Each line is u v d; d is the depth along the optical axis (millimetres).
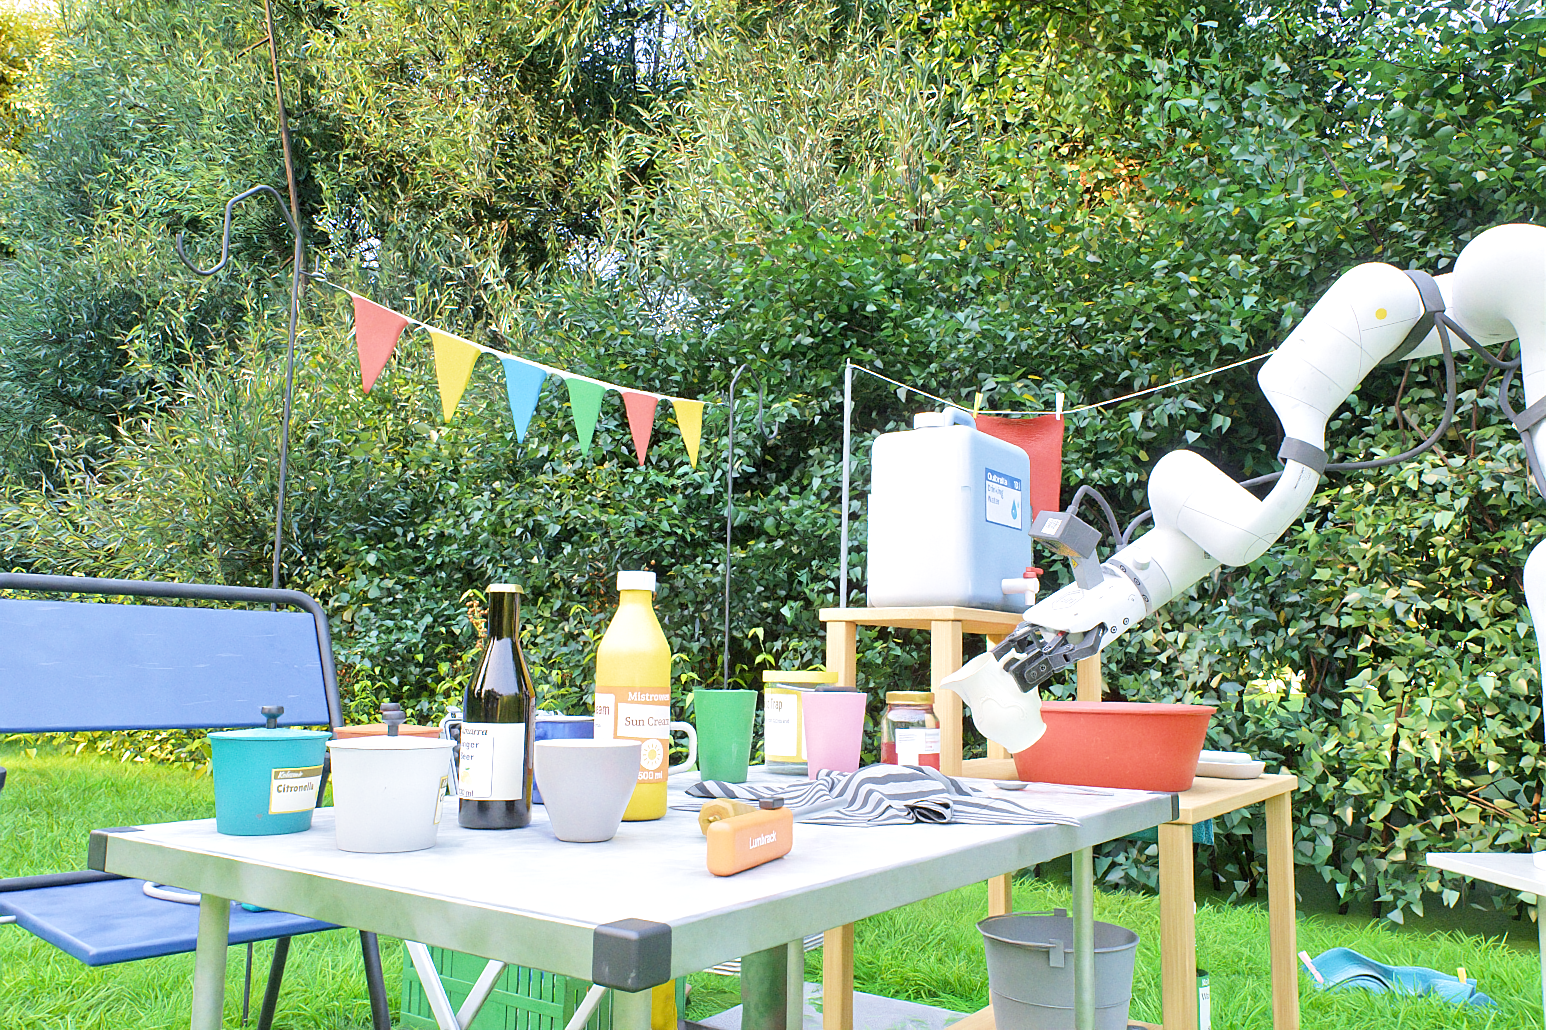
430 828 847
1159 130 4858
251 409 6480
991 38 8258
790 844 835
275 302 9587
